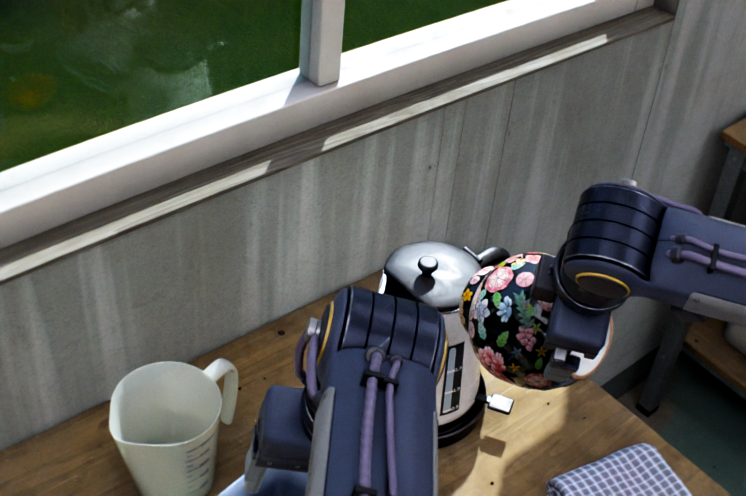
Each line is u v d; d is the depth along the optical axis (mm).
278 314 1406
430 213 1517
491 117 1481
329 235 1383
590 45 1558
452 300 1134
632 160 1857
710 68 1871
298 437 701
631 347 2397
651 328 2418
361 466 503
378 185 1394
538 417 1296
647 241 718
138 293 1200
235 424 1248
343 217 1382
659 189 2008
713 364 2325
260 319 1385
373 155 1351
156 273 1202
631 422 1299
